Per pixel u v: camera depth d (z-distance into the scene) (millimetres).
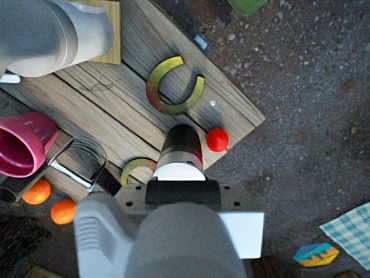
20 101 491
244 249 165
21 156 487
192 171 346
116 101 472
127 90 456
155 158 554
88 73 440
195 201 175
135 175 592
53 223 2074
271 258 2135
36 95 475
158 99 455
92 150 557
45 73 241
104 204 127
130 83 447
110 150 549
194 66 420
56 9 234
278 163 1489
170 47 402
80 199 666
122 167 579
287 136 1363
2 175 1743
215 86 439
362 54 1062
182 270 83
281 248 2064
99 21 329
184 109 462
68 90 464
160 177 358
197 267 85
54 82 455
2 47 148
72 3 282
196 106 467
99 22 328
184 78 434
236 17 1014
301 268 2267
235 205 170
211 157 541
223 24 791
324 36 1032
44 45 194
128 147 540
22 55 166
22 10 183
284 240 1985
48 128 479
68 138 536
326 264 2202
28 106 499
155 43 400
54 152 565
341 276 2226
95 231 125
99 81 448
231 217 160
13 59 158
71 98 474
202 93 450
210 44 1083
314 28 1015
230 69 1153
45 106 489
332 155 1422
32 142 410
